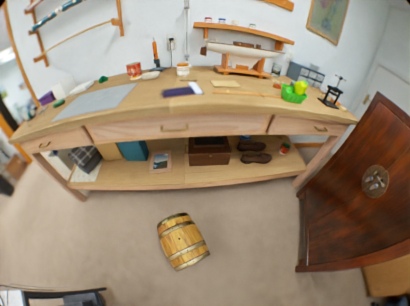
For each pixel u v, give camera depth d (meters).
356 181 0.470
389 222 0.196
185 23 0.583
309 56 0.761
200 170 0.967
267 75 0.669
